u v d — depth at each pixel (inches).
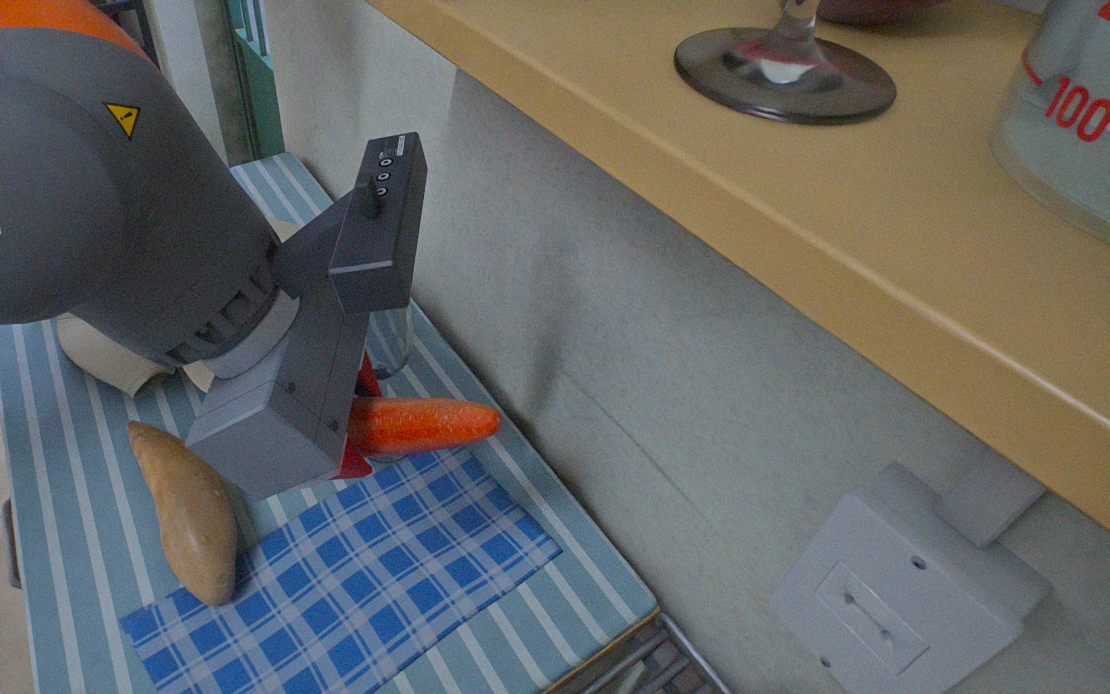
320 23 32.49
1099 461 4.09
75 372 27.96
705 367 17.06
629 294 18.78
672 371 18.23
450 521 23.12
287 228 29.35
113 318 12.84
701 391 17.48
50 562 21.90
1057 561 11.19
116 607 20.85
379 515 23.24
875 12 8.22
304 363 14.69
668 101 7.01
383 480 24.26
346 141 34.63
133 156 11.33
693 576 20.42
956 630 11.54
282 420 13.34
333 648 19.98
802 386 14.60
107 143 10.71
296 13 34.98
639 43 8.14
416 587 21.39
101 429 25.85
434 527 22.94
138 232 11.75
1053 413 4.23
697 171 6.13
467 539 22.63
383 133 30.14
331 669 19.55
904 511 12.33
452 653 19.98
